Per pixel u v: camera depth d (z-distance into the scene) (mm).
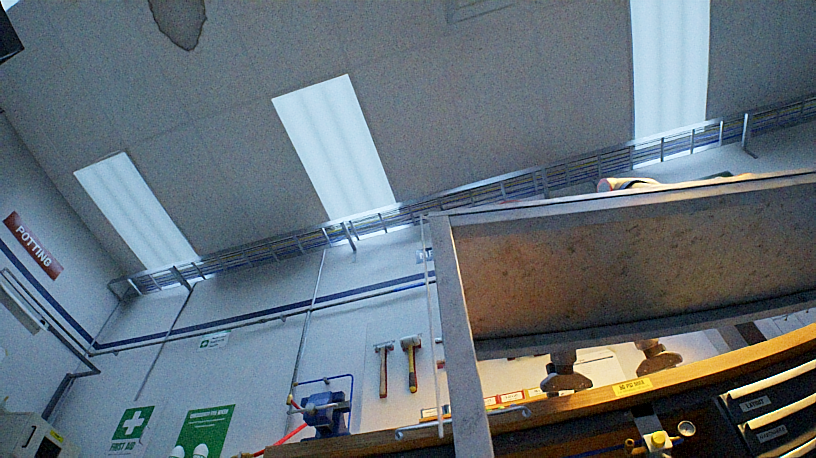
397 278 2799
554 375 1203
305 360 2450
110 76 2682
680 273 839
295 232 3166
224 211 3314
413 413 1931
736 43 2601
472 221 722
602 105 2864
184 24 2520
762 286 872
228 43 2597
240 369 2540
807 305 870
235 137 2961
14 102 2742
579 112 2893
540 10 2513
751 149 2733
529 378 1898
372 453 1158
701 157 2844
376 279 2855
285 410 2196
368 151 3030
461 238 733
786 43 2580
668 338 1823
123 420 2251
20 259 2696
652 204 699
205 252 3548
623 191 735
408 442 1122
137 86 2730
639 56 2662
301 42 2609
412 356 2163
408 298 2615
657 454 933
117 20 2481
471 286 845
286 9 2496
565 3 2488
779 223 771
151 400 2328
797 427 807
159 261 3590
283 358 2514
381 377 2116
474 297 863
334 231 3152
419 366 2137
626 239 784
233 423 2214
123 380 2754
